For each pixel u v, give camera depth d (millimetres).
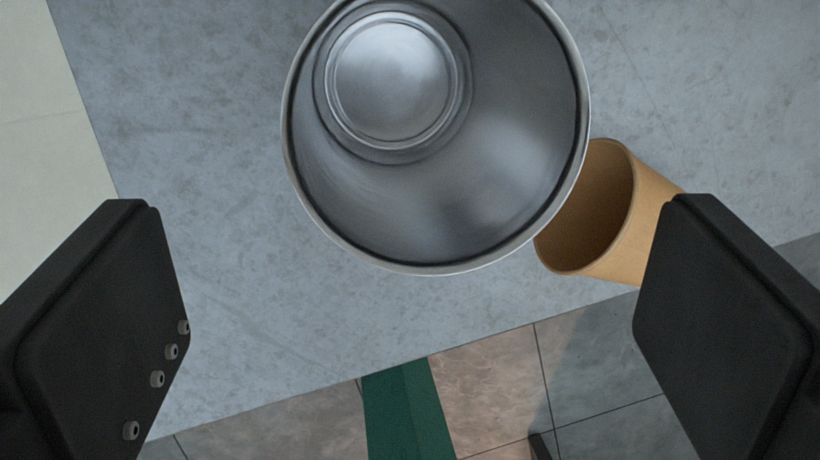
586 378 1628
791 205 292
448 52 234
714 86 260
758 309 68
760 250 75
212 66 222
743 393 72
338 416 1539
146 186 236
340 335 278
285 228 253
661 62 251
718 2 245
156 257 90
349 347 281
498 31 170
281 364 279
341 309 273
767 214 291
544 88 156
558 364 1592
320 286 266
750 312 70
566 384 1625
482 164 196
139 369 83
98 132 225
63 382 64
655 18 243
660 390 1693
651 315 98
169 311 94
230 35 219
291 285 264
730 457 75
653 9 242
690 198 89
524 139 173
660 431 1759
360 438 1580
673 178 274
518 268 280
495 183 179
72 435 66
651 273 98
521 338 1538
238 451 1531
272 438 1532
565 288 289
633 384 1666
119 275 78
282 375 281
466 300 282
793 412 65
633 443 1760
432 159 234
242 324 267
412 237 164
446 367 1534
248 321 267
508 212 160
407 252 153
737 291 73
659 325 95
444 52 234
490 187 180
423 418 892
